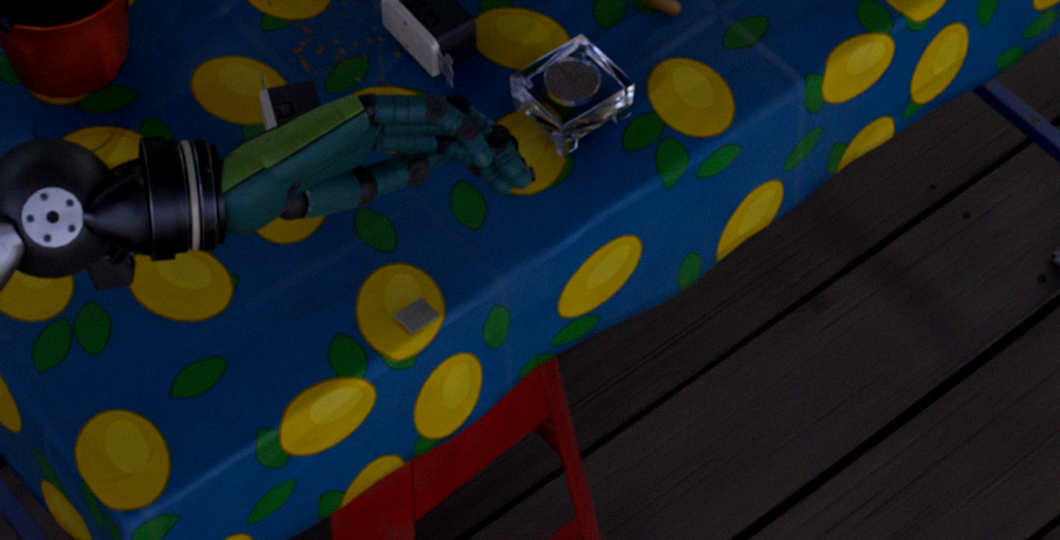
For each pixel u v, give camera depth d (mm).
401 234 1564
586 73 1605
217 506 1478
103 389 1485
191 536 1477
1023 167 2557
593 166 1601
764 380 2380
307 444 1499
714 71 1655
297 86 1590
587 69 1607
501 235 1564
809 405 2362
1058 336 2417
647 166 1601
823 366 2392
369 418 1531
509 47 1669
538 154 1607
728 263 2472
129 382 1489
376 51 1665
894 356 2400
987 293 2450
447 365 1552
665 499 2292
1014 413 2357
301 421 1480
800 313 2433
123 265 1242
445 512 2281
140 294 1532
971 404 2364
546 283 1579
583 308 1635
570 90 1595
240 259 1550
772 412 2356
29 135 1616
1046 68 2647
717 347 2404
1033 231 2502
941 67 1772
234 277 1541
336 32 1677
